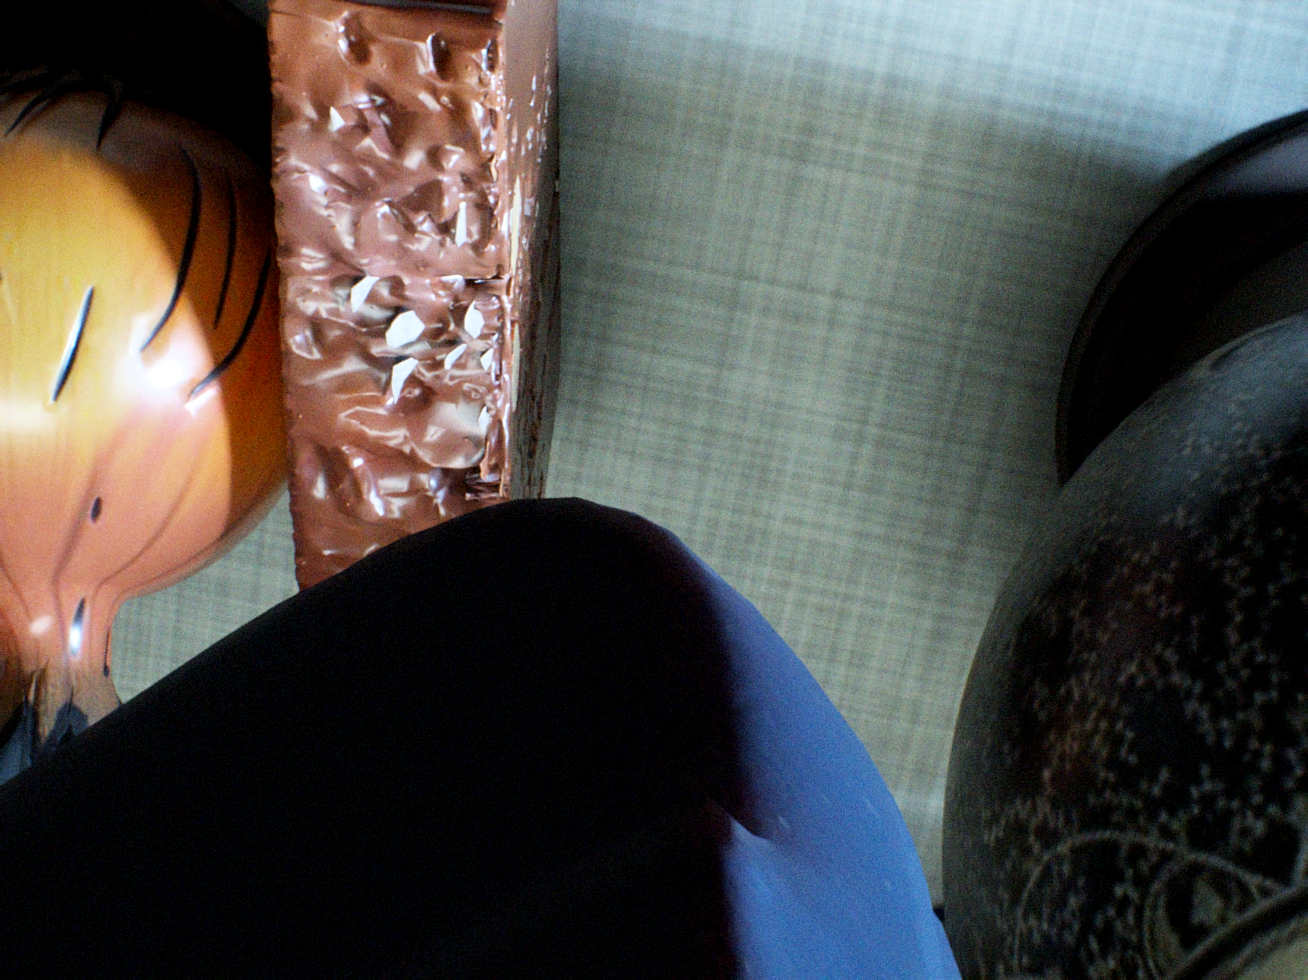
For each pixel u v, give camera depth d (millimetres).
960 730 478
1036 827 451
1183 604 441
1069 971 446
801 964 76
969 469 554
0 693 498
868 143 523
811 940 77
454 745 87
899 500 558
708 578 88
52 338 473
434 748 88
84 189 477
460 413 476
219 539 501
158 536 491
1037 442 550
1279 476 444
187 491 488
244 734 93
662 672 85
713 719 84
